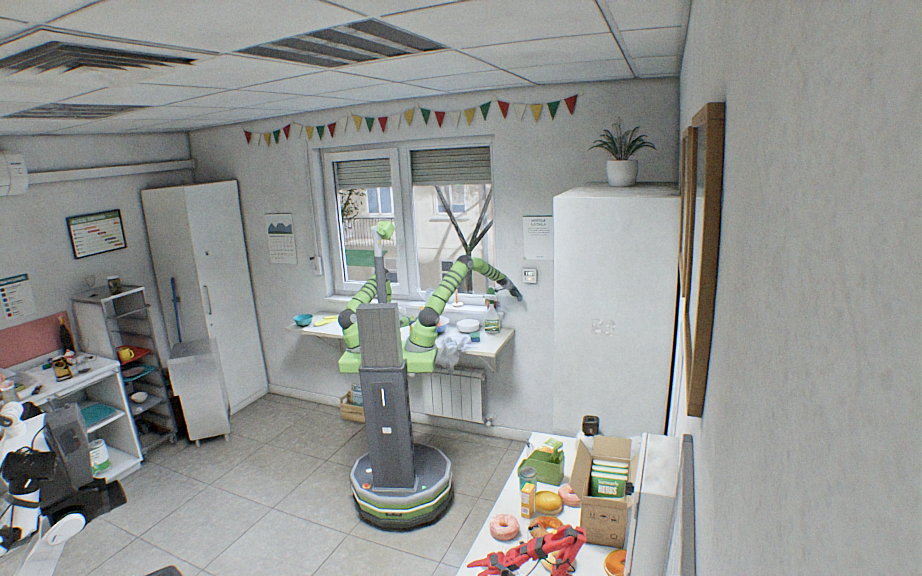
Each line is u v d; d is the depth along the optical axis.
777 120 0.276
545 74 2.612
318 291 4.221
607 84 2.881
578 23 1.504
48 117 2.568
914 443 0.112
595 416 2.031
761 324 0.307
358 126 3.643
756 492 0.274
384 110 3.536
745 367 0.354
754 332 0.329
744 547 0.287
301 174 3.984
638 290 1.914
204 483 3.393
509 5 1.293
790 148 0.246
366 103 3.580
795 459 0.205
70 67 1.476
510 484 1.891
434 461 3.140
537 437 2.200
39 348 3.337
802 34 0.222
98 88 1.897
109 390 3.462
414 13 1.331
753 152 0.358
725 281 0.509
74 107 2.324
